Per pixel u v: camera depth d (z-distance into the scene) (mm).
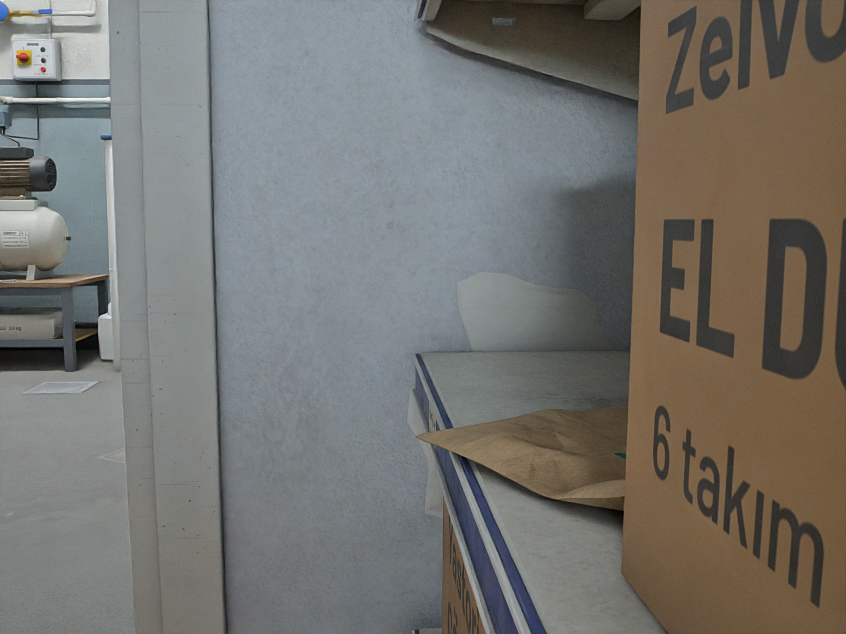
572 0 772
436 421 594
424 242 840
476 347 856
